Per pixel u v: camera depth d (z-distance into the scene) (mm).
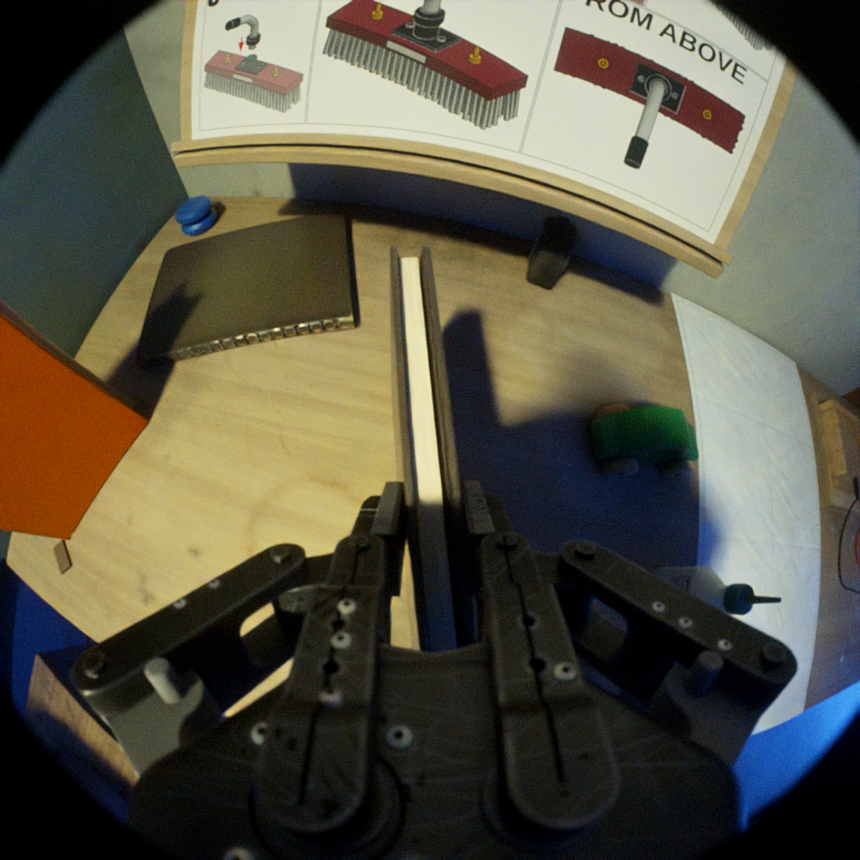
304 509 262
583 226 362
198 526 246
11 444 133
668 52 105
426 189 366
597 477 297
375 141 177
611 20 101
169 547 235
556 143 171
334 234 344
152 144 277
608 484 296
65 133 150
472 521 93
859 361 331
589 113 151
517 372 325
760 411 353
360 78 153
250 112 168
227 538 246
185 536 241
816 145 140
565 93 145
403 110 169
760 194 225
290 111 170
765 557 282
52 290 227
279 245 332
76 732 201
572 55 126
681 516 292
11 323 105
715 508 297
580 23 108
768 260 291
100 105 170
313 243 336
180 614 50
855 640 243
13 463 138
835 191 164
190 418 276
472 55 137
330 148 186
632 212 183
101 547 222
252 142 177
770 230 255
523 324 345
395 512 98
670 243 191
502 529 96
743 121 119
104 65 138
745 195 155
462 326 336
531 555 75
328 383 301
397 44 135
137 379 282
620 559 70
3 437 124
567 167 181
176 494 251
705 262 192
